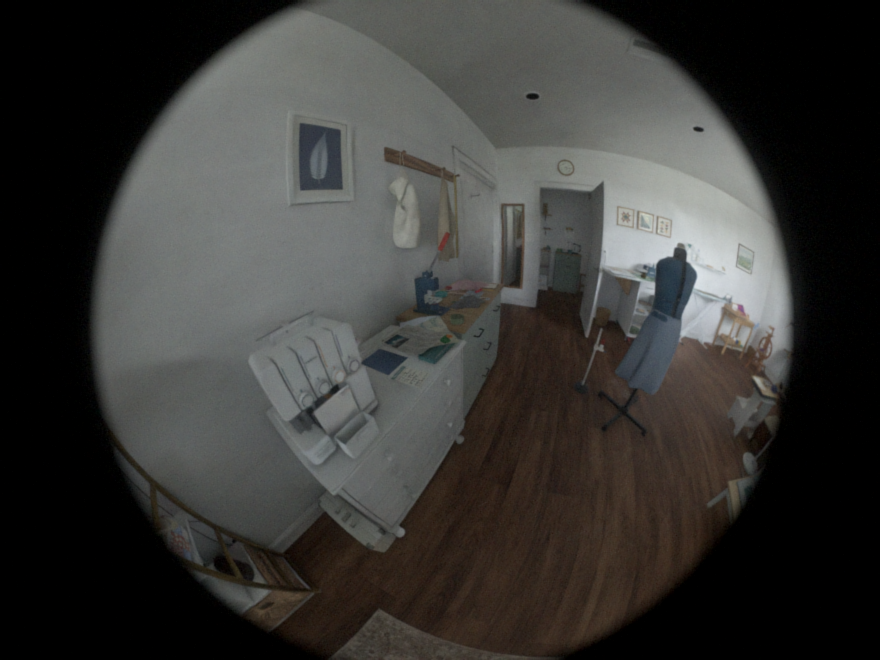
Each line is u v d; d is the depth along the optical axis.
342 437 0.448
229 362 0.449
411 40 0.433
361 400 0.540
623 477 0.770
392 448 0.574
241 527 0.325
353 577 0.452
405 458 0.655
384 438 0.511
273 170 0.439
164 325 0.225
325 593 0.314
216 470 0.331
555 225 3.898
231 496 0.351
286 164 0.465
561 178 2.294
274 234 0.534
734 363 0.969
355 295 0.946
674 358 1.617
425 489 0.998
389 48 0.482
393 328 1.102
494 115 1.495
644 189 1.645
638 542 0.341
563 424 1.309
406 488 0.656
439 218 1.388
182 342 0.288
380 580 0.465
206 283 0.350
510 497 0.897
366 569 0.512
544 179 2.431
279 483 0.585
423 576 0.507
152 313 0.182
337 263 0.817
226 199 0.333
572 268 3.793
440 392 0.832
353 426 0.482
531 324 2.842
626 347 2.049
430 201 1.338
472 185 1.995
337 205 0.736
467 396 1.346
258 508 0.447
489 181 2.447
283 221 0.550
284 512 0.567
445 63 0.696
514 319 3.024
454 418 1.063
